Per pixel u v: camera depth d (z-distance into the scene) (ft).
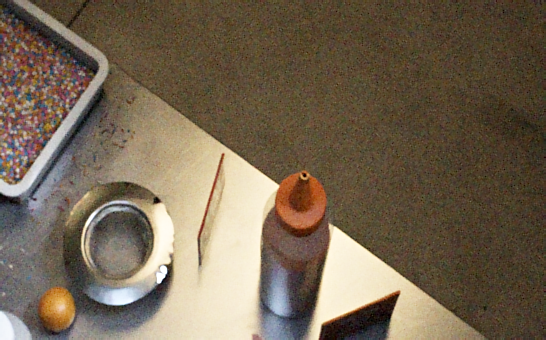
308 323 3.263
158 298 3.267
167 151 3.482
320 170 6.804
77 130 3.493
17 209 3.361
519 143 6.979
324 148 6.873
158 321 3.236
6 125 3.411
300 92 7.038
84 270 3.163
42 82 3.478
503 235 6.691
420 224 6.688
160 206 3.271
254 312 3.267
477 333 3.283
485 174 6.866
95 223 3.244
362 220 6.675
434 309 3.308
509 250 6.650
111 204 3.261
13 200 3.348
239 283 3.304
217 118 6.917
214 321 3.247
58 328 3.142
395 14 7.349
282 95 7.020
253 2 7.317
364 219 6.678
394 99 7.060
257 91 7.021
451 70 7.185
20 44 3.531
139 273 3.169
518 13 7.419
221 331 3.235
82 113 3.455
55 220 3.354
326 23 7.281
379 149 6.895
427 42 7.268
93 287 3.144
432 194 6.782
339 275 3.336
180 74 7.039
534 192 6.833
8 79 3.475
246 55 7.133
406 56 7.209
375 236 6.634
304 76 7.092
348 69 7.136
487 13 7.402
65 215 3.363
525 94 7.142
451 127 6.998
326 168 6.813
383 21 7.318
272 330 3.247
